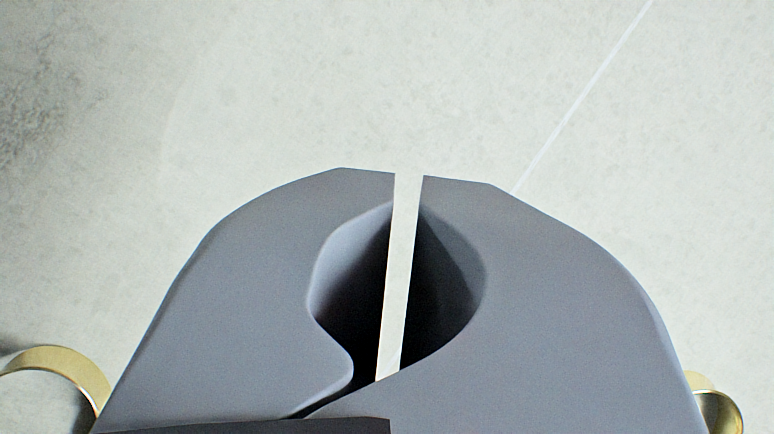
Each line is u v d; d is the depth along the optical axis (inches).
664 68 13.81
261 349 3.43
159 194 12.99
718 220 14.82
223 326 3.54
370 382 5.99
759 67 14.10
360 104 13.11
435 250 5.15
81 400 13.75
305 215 4.72
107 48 12.24
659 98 13.95
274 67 12.72
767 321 15.63
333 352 3.47
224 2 12.33
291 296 3.81
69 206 12.81
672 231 14.72
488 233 4.82
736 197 14.75
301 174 13.28
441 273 5.10
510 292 4.09
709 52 13.87
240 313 3.64
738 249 15.06
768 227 15.04
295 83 12.84
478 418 3.22
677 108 14.06
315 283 4.13
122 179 12.83
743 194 14.75
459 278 4.82
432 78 13.19
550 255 4.59
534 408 3.31
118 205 12.93
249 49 12.58
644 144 14.15
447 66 13.17
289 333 3.55
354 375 5.60
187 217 13.17
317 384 3.28
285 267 4.04
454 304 4.93
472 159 13.69
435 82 13.21
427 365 3.48
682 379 3.63
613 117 13.91
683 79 13.93
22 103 12.26
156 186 12.95
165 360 3.29
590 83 13.66
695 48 13.80
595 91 13.72
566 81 13.58
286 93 12.86
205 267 3.94
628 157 14.16
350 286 5.02
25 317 13.19
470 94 13.37
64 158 12.59
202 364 3.30
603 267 4.52
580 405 3.37
